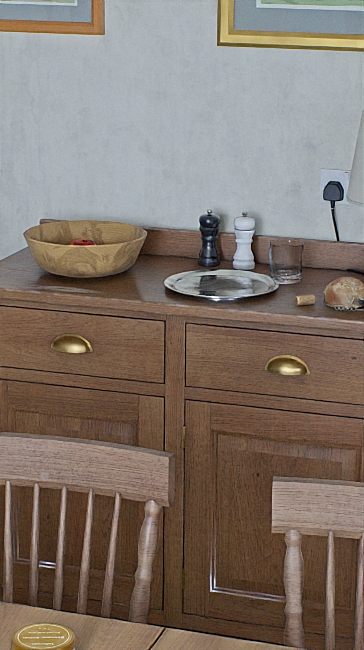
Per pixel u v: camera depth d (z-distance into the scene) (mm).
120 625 2291
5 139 4080
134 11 3885
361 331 3398
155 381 3604
